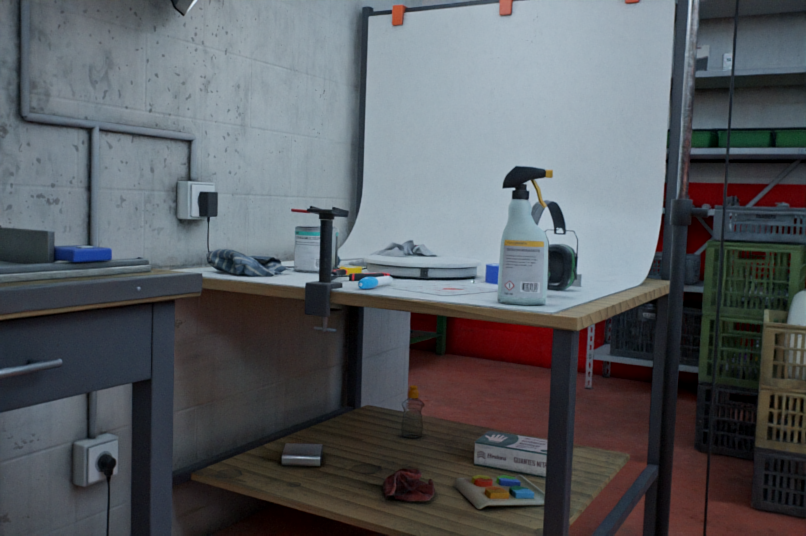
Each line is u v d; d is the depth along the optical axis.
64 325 1.141
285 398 2.550
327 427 2.490
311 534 2.313
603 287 1.951
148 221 1.998
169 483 1.345
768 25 4.149
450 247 2.492
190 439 2.182
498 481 1.998
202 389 2.211
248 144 2.310
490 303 1.546
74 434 1.845
